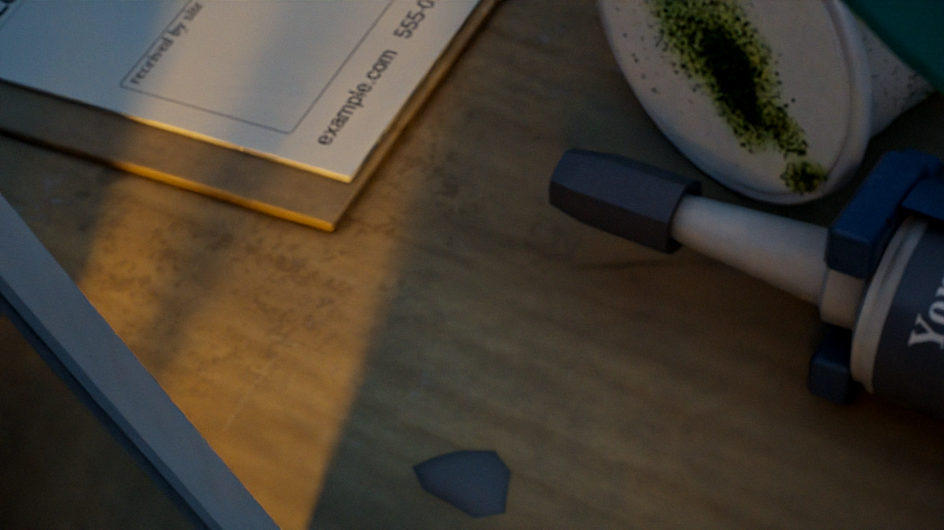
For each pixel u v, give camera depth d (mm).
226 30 624
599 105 602
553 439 531
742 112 553
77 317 407
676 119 578
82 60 621
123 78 615
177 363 555
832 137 530
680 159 587
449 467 525
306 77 609
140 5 634
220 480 458
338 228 581
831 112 525
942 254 492
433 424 537
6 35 631
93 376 398
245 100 605
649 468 524
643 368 543
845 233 490
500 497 520
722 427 530
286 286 569
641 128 595
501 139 597
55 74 618
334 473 530
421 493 524
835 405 531
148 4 634
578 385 541
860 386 525
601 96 604
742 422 530
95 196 595
